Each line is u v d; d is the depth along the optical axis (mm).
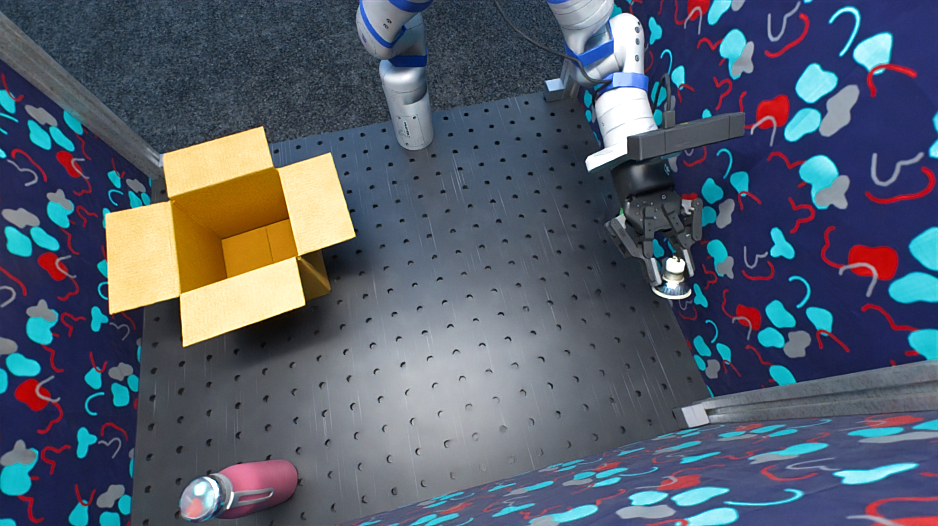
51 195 676
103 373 697
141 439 733
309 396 759
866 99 393
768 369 597
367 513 687
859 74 394
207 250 799
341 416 746
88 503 620
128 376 748
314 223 706
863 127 401
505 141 978
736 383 674
